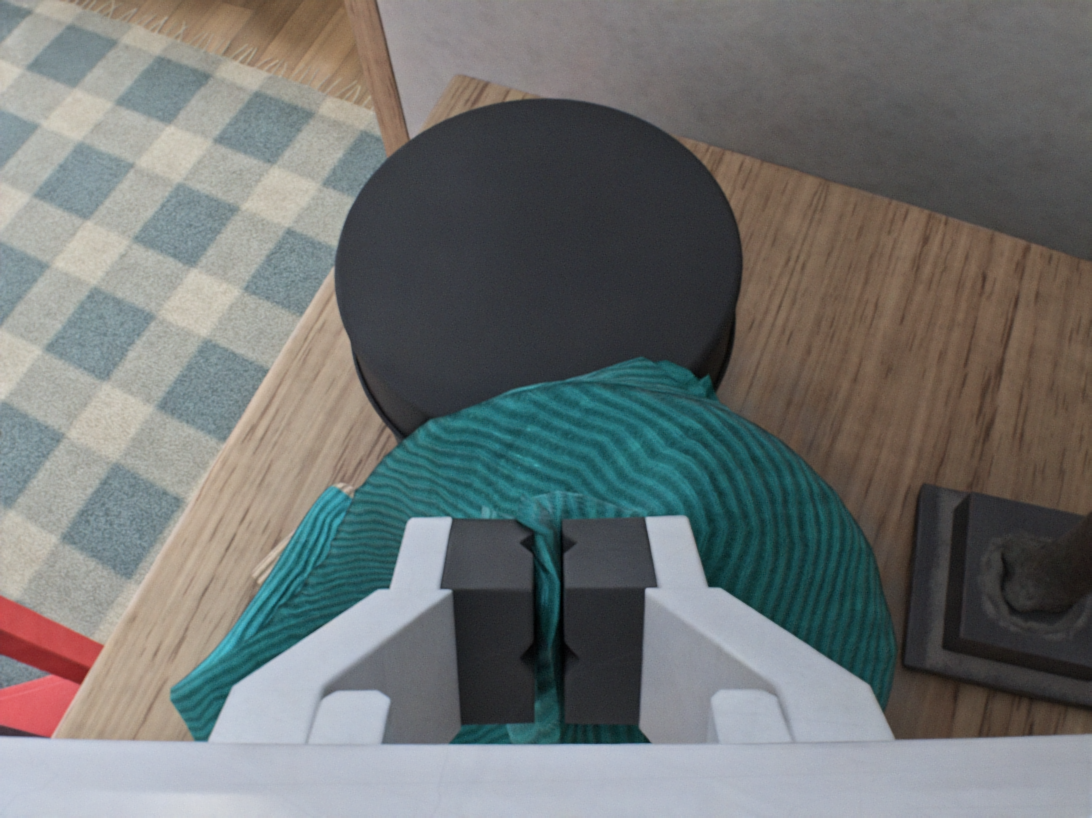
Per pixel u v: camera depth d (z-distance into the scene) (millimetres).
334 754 61
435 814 56
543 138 162
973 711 227
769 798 56
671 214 154
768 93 372
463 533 104
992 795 56
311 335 285
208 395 1261
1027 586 215
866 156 379
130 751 62
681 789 57
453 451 140
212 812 56
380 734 73
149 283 1347
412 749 62
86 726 237
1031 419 260
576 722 101
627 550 100
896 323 276
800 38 343
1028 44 306
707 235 152
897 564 245
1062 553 205
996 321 274
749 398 268
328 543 241
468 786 58
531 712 101
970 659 227
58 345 1310
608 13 370
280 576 243
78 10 1615
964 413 262
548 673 103
